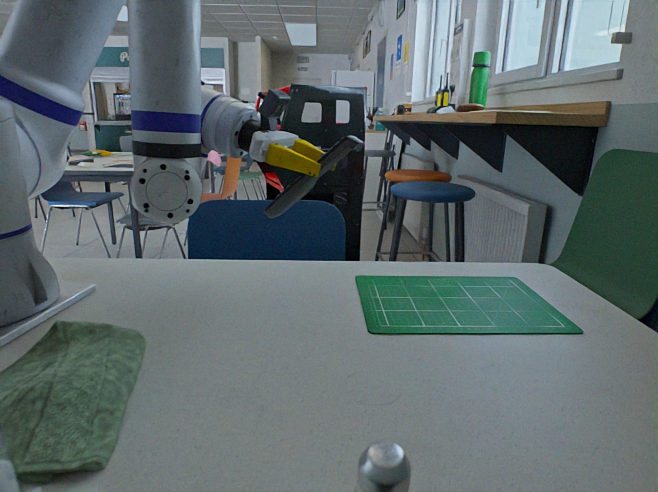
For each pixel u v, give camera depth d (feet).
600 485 1.102
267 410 1.377
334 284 2.445
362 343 1.806
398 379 1.558
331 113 8.775
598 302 2.264
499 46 7.623
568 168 4.516
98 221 13.965
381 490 0.791
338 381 1.540
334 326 1.950
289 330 1.904
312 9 22.300
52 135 2.231
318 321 1.995
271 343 1.791
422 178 6.834
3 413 1.210
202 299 2.206
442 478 1.123
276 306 2.144
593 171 4.148
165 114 1.940
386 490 0.790
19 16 2.037
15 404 1.209
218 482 1.096
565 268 4.218
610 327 1.983
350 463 1.169
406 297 2.268
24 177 1.945
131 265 2.681
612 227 3.760
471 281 2.513
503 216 5.876
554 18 5.910
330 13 23.080
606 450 1.224
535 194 5.639
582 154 4.478
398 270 2.695
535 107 5.546
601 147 4.311
